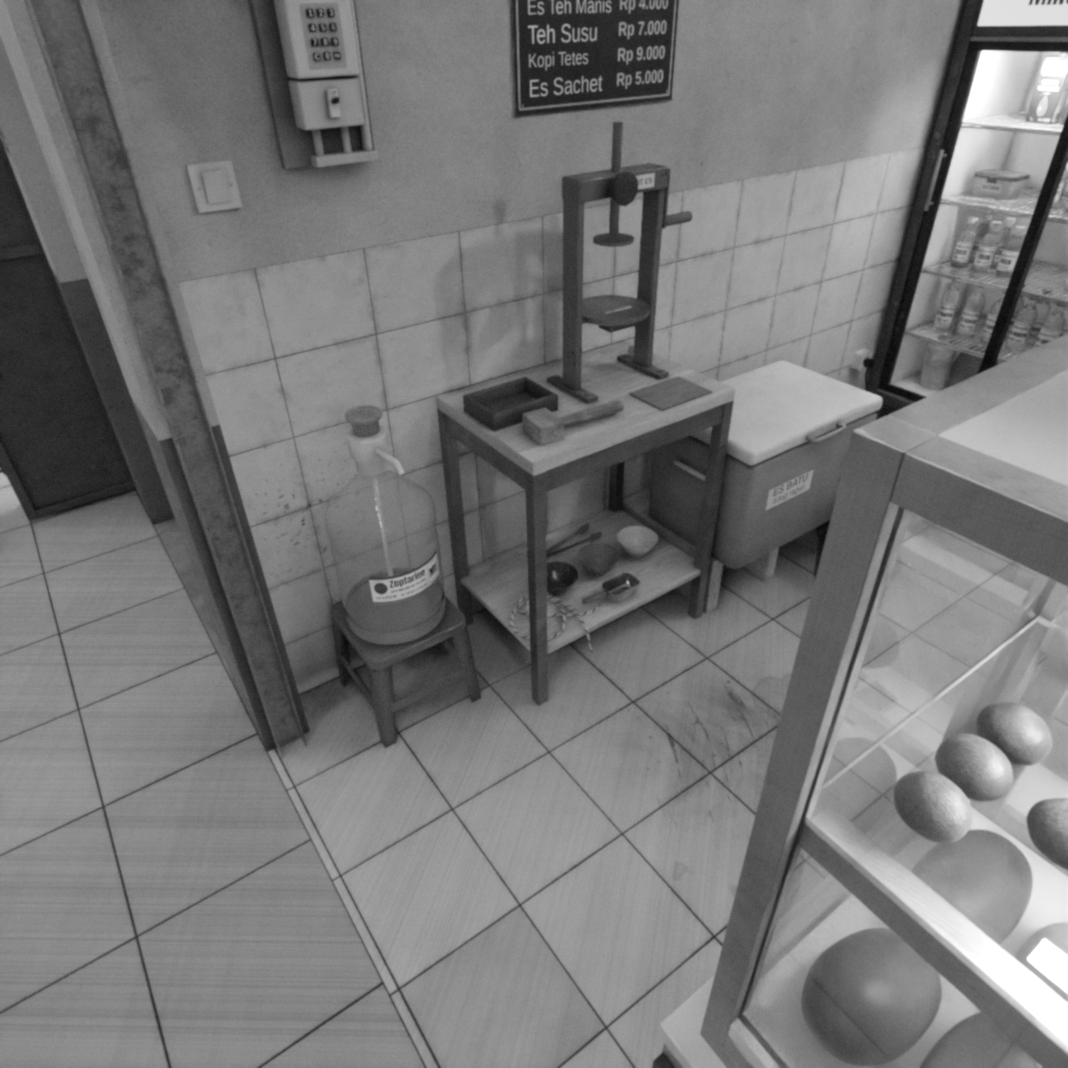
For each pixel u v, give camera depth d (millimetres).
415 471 2047
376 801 1877
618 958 1551
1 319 2614
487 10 1589
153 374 1361
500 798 1875
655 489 2428
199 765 1982
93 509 3046
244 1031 1456
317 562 1999
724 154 2157
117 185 1231
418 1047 1426
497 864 1730
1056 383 361
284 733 2010
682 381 1995
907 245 2845
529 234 1905
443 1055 1414
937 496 303
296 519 1900
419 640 1922
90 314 2483
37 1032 1463
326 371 1760
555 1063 1399
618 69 1826
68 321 2733
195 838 1804
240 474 1756
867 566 344
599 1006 1477
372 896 1674
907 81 2467
